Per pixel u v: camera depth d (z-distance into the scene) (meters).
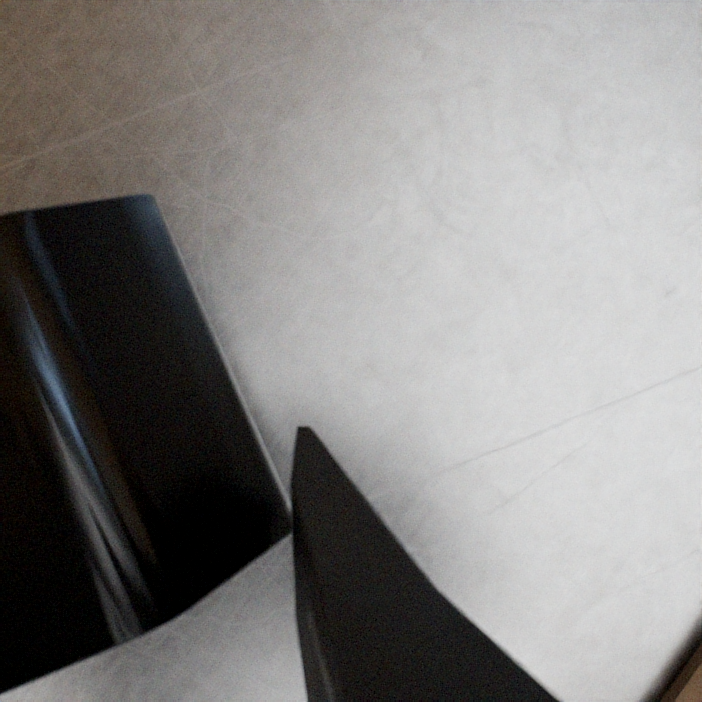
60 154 0.158
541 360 0.162
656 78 0.164
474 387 0.161
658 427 0.163
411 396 0.161
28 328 0.105
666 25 0.164
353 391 0.160
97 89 0.158
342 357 0.160
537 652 0.161
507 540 0.161
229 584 0.158
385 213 0.161
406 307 0.161
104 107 0.158
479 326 0.162
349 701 0.075
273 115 0.160
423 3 0.162
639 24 0.164
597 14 0.164
